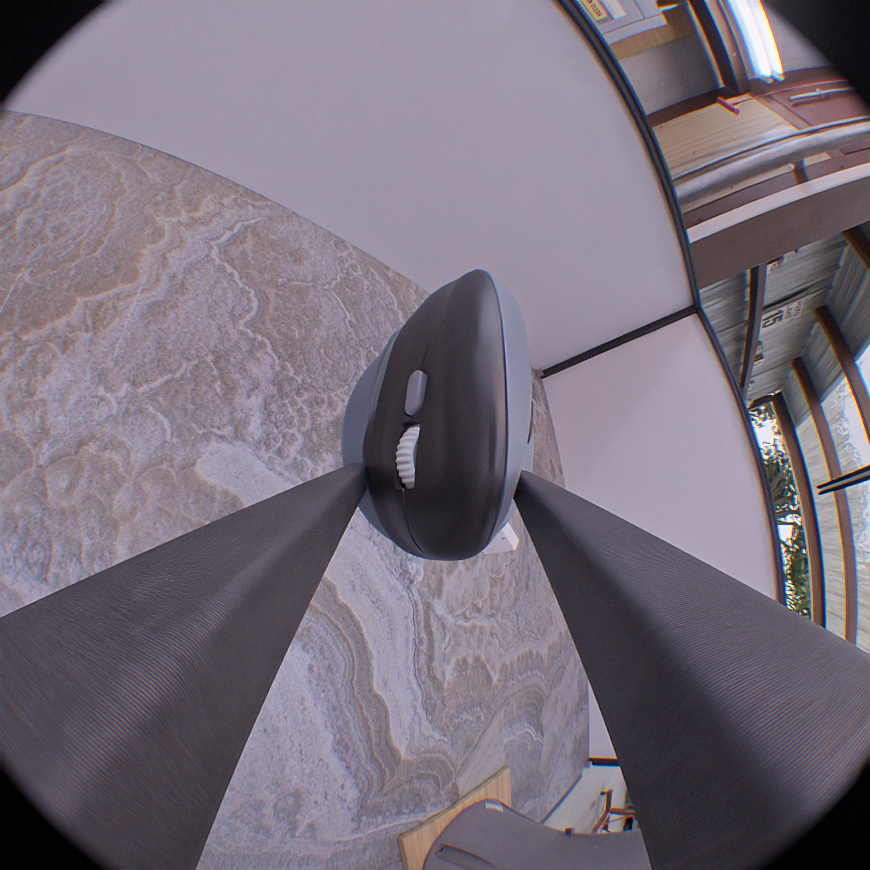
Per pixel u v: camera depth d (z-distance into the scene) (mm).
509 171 482
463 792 378
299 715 286
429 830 292
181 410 311
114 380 256
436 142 427
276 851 164
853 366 1436
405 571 474
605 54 241
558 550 58
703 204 609
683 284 729
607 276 727
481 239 630
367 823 257
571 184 500
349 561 414
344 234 588
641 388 906
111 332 259
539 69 297
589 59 265
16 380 163
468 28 240
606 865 157
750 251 631
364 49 263
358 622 391
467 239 629
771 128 400
